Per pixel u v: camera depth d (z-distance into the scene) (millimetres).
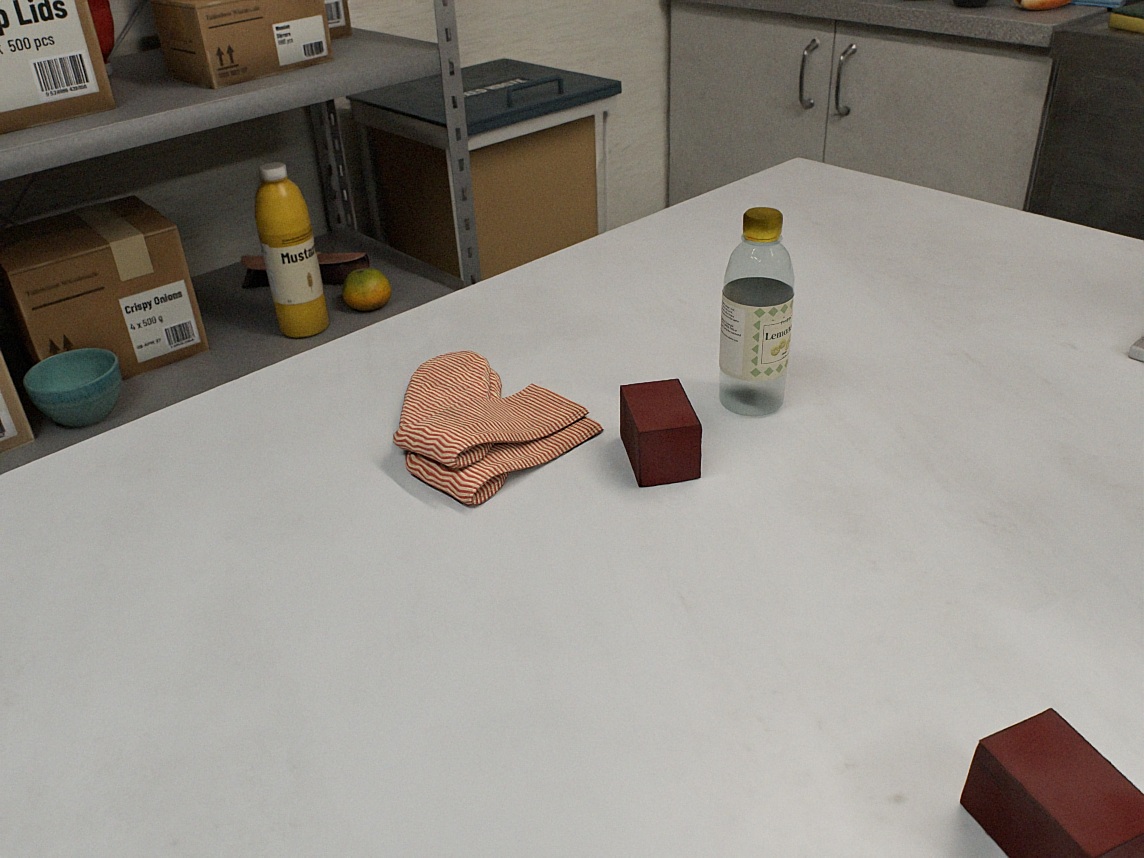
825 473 765
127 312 1419
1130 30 1626
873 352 927
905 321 979
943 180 1976
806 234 1185
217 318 1628
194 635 644
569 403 842
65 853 507
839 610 636
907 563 671
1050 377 873
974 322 970
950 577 657
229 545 724
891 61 1958
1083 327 951
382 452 821
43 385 1364
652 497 750
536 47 2143
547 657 613
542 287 1089
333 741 564
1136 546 673
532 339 983
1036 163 1838
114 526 750
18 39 1140
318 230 1954
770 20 2133
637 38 2334
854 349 934
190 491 785
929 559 674
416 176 1810
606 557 692
